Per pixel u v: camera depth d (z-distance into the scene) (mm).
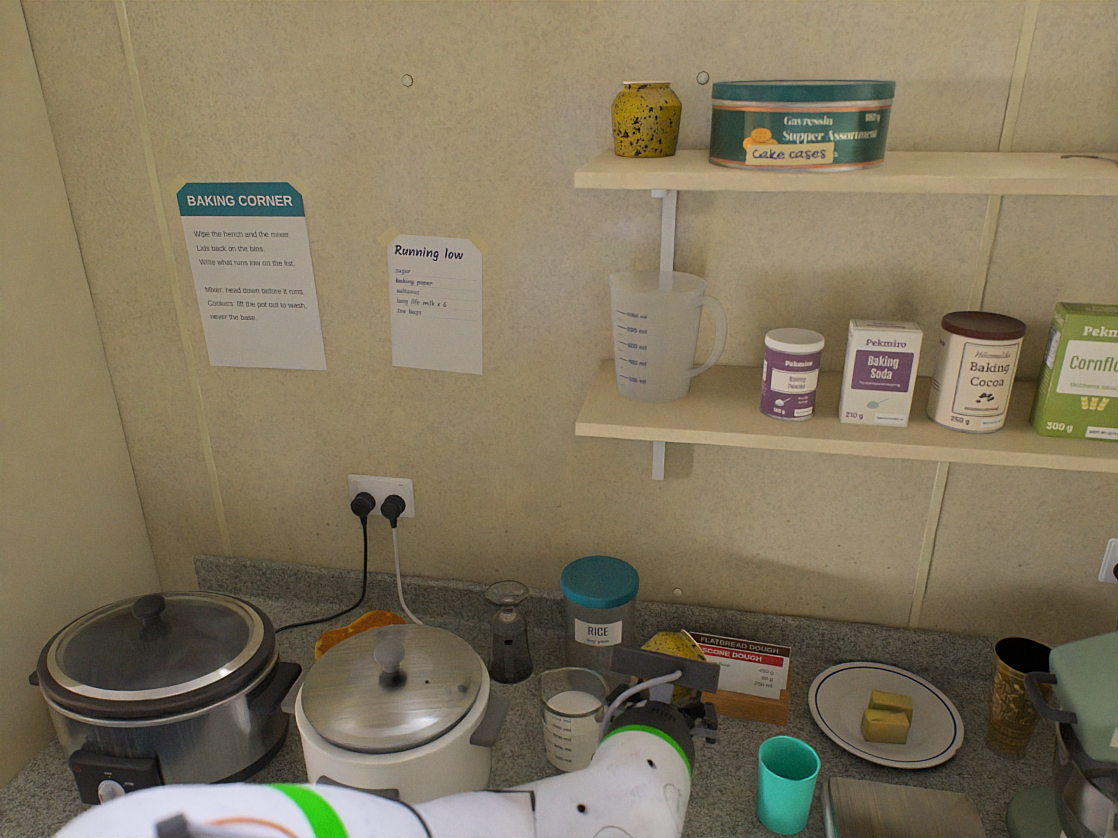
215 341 1375
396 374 1336
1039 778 1142
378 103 1172
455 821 693
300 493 1466
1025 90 1012
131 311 1387
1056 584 1255
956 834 1003
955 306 1127
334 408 1384
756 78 1065
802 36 1037
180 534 1558
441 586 1455
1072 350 932
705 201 1137
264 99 1201
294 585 1520
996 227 1078
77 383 1369
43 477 1312
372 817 576
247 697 1089
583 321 1239
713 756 1186
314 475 1445
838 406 1069
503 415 1327
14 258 1231
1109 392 939
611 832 737
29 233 1255
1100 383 937
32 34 1231
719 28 1051
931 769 1159
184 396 1433
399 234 1240
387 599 1490
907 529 1268
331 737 975
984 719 1245
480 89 1137
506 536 1417
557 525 1388
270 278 1310
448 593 1458
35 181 1259
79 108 1263
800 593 1348
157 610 1102
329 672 1066
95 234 1343
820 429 1004
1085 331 921
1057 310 951
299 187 1241
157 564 1599
